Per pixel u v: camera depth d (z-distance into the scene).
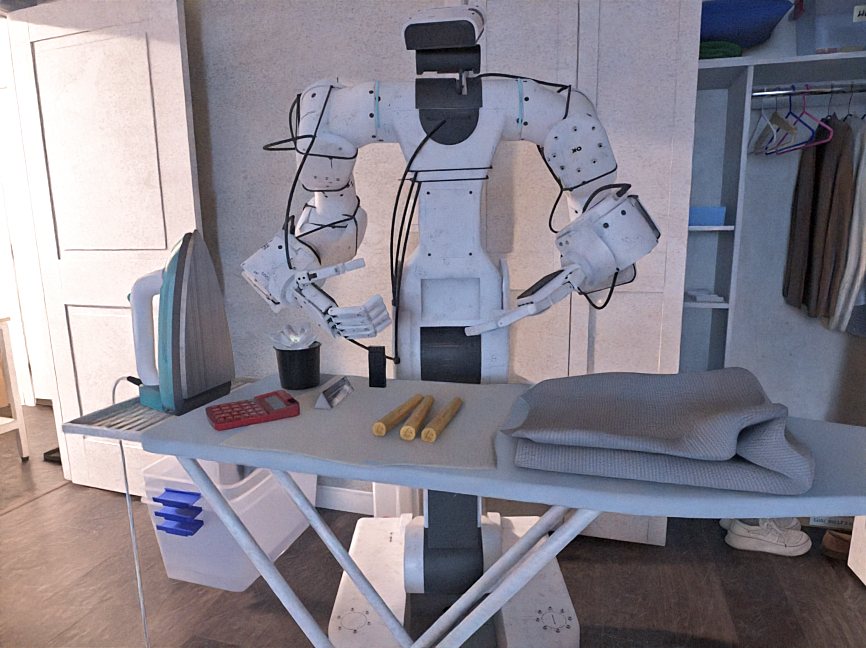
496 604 0.756
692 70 1.716
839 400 2.373
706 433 0.574
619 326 1.932
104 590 1.838
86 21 2.093
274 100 2.104
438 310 1.066
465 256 1.014
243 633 1.637
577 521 0.700
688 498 0.547
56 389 2.569
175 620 1.693
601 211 0.765
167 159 2.088
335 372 2.247
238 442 0.705
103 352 2.386
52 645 1.589
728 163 2.219
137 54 2.049
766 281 2.371
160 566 1.971
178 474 2.371
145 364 0.918
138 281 0.885
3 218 3.572
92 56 2.117
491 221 1.993
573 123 0.933
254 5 2.056
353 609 1.167
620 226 0.768
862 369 2.326
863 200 1.776
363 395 0.895
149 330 0.912
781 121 1.921
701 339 2.491
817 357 2.368
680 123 1.754
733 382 0.750
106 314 2.346
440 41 0.904
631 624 1.649
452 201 0.985
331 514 2.320
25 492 2.539
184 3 2.137
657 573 1.888
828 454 0.639
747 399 0.708
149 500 2.456
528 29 1.838
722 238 2.282
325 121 0.973
